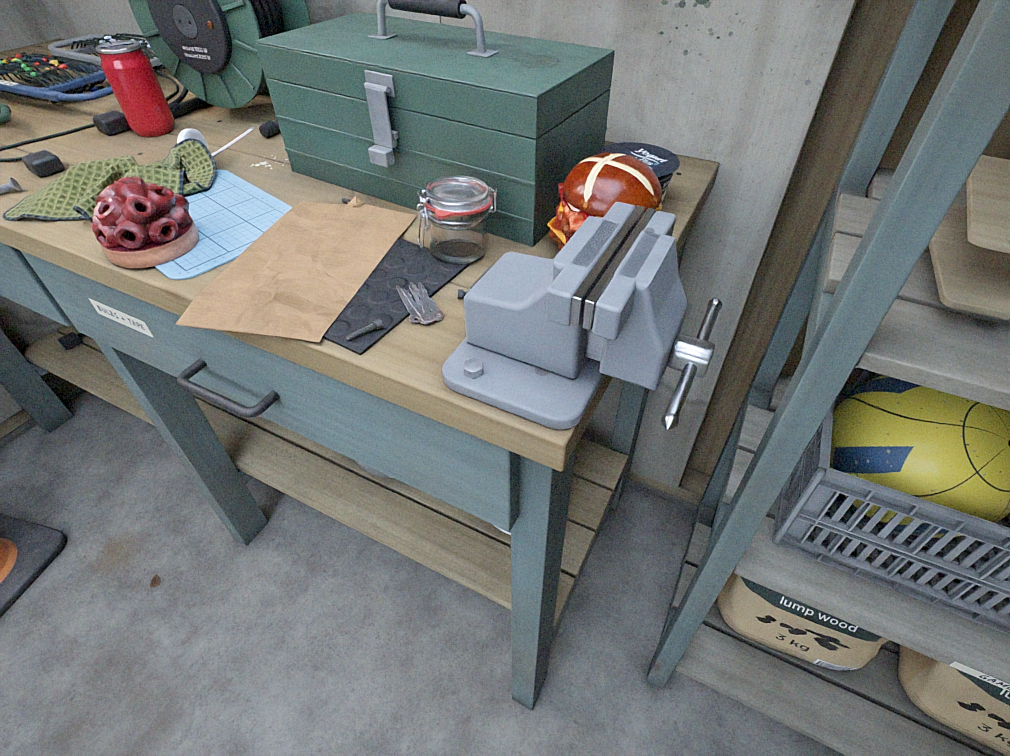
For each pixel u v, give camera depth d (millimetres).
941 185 362
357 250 624
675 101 791
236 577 1246
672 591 1223
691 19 721
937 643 660
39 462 1478
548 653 990
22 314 1448
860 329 447
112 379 1378
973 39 316
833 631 892
